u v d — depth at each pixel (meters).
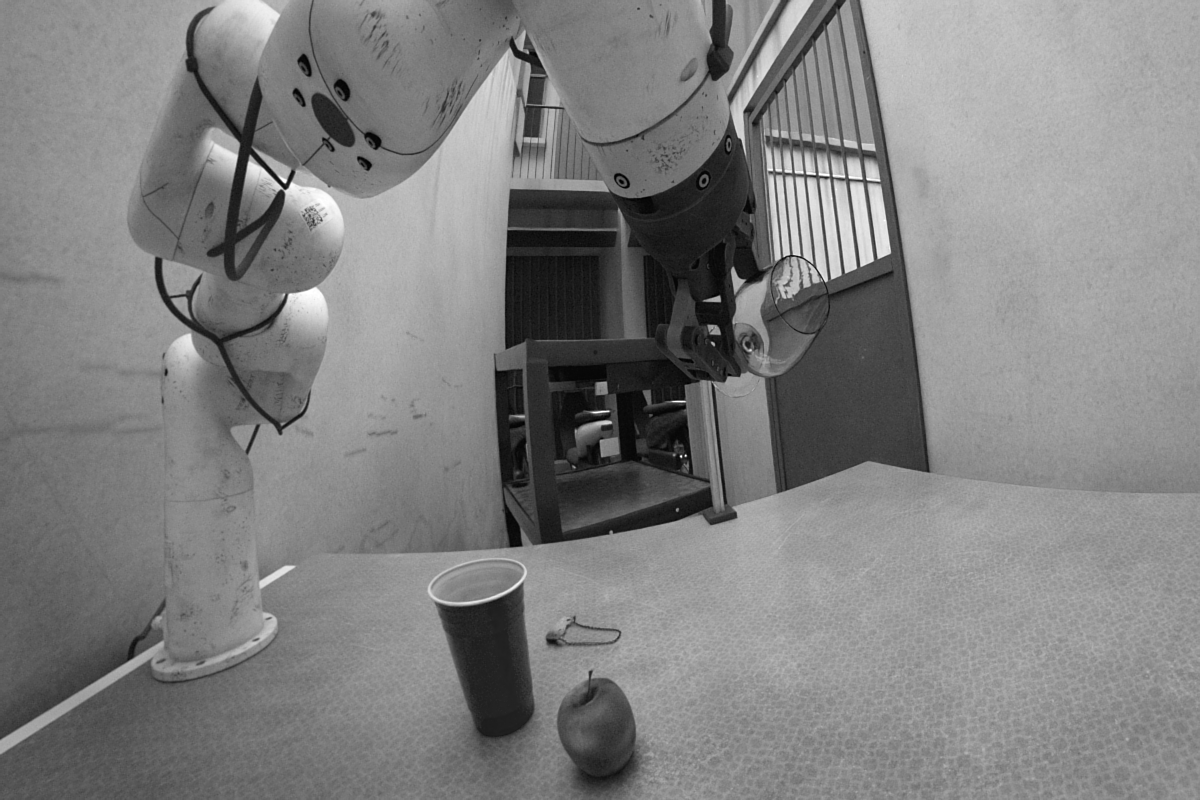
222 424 0.174
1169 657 0.184
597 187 5.102
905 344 1.012
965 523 0.544
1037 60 0.677
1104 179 0.572
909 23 0.987
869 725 0.233
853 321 1.227
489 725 0.188
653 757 0.207
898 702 0.251
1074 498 0.498
